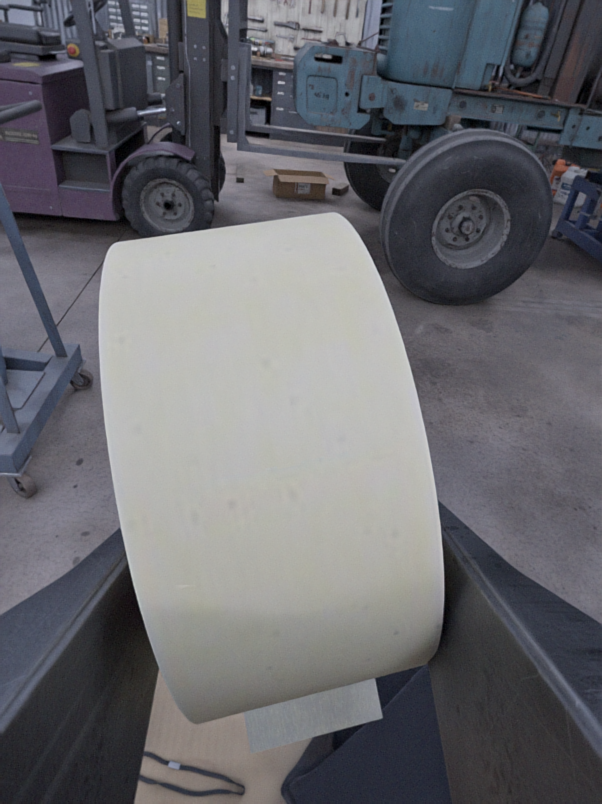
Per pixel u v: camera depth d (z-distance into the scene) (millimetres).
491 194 2830
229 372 67
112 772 66
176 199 3336
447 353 2732
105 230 3635
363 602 70
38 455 1799
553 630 56
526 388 2532
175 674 69
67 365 1934
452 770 75
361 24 6988
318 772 352
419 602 72
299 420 66
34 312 2597
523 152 2712
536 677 52
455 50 3117
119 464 63
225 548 65
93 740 61
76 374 2069
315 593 68
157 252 82
